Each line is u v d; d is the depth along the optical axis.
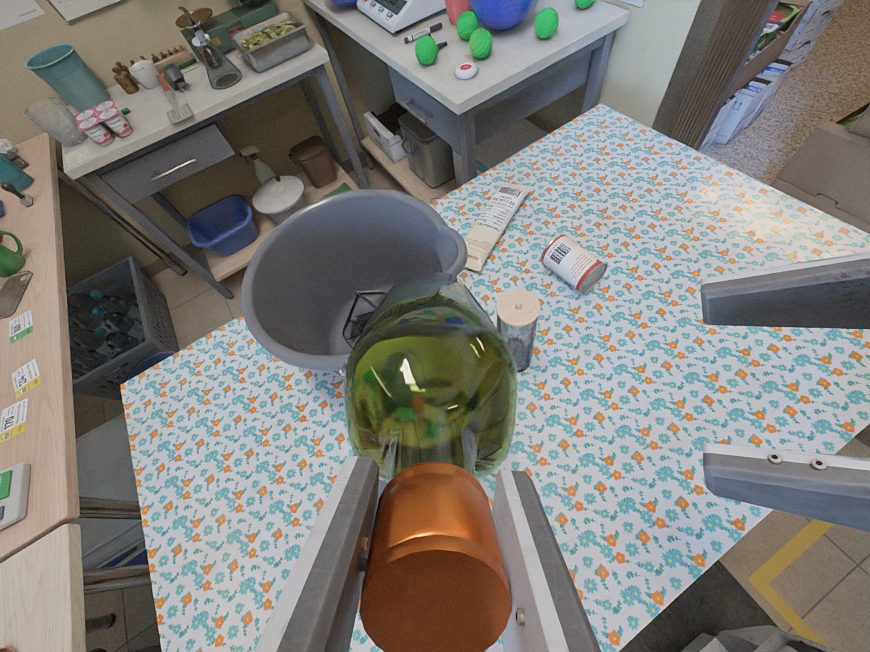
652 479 0.569
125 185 1.303
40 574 0.608
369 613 0.073
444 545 0.070
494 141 1.492
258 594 0.574
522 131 1.495
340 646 0.065
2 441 0.748
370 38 1.203
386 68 1.960
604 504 0.562
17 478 0.683
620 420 0.618
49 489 0.681
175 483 0.684
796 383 0.606
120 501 0.824
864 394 0.583
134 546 1.058
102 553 1.009
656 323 0.694
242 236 1.761
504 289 0.785
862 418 0.568
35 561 0.620
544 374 0.678
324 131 1.941
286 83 1.351
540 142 1.005
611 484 0.574
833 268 0.116
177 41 1.470
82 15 1.303
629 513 0.551
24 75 1.328
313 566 0.063
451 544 0.070
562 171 0.936
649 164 0.901
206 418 0.741
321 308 0.747
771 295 0.127
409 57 1.100
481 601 0.072
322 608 0.056
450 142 1.148
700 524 0.532
